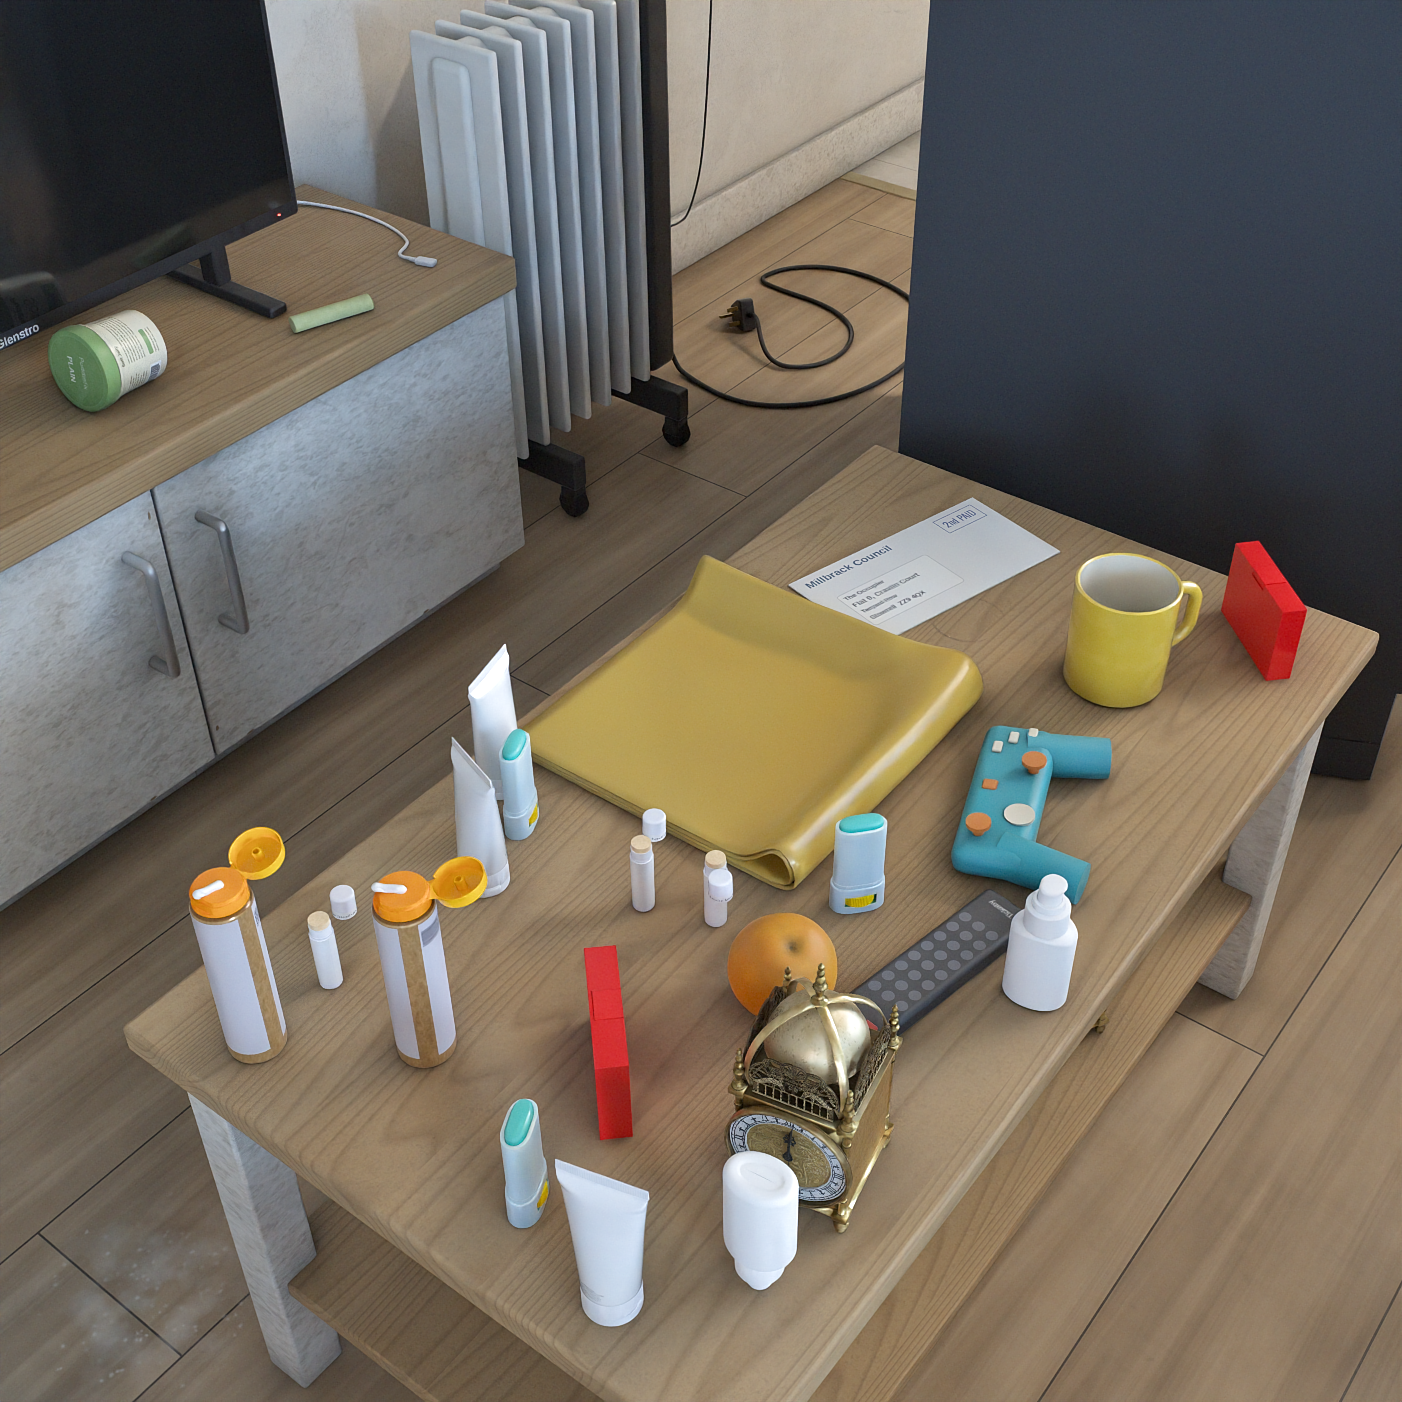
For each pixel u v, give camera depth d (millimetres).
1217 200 1568
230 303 1872
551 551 2298
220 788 1952
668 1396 952
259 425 1740
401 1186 1056
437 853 1274
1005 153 1580
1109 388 1704
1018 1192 1376
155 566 1732
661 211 2335
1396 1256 1486
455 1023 1152
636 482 2423
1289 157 1531
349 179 2269
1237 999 1705
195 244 1827
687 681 1409
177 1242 1509
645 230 2315
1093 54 1510
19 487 1599
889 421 2540
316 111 2182
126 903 1819
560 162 2157
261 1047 1118
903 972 1160
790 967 1110
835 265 2926
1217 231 1585
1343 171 1529
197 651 1823
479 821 1189
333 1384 1408
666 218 2350
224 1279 1481
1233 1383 1400
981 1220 1357
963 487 1638
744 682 1406
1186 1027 1679
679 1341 976
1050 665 1434
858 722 1363
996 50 1525
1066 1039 1138
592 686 1403
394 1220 1038
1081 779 1328
